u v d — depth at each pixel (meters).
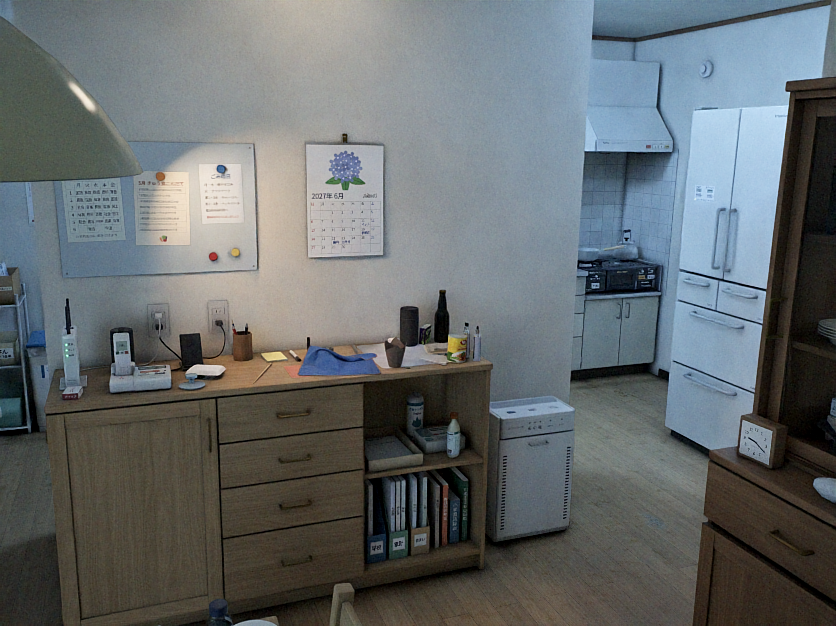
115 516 2.637
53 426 2.499
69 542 2.595
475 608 2.975
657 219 5.886
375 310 3.286
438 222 3.304
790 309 2.122
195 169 2.904
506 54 3.255
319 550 2.932
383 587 3.104
